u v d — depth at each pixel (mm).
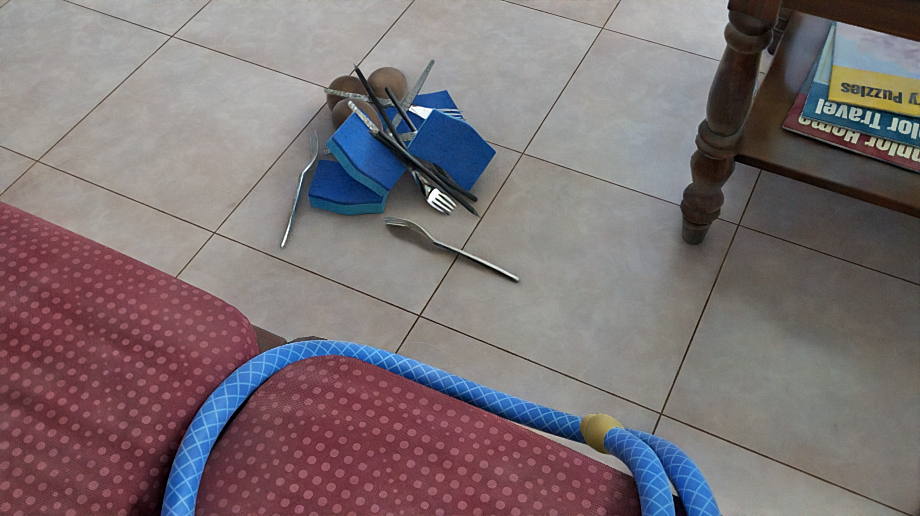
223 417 509
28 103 1366
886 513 940
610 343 1076
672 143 1279
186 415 520
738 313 1098
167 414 518
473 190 1234
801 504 948
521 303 1116
